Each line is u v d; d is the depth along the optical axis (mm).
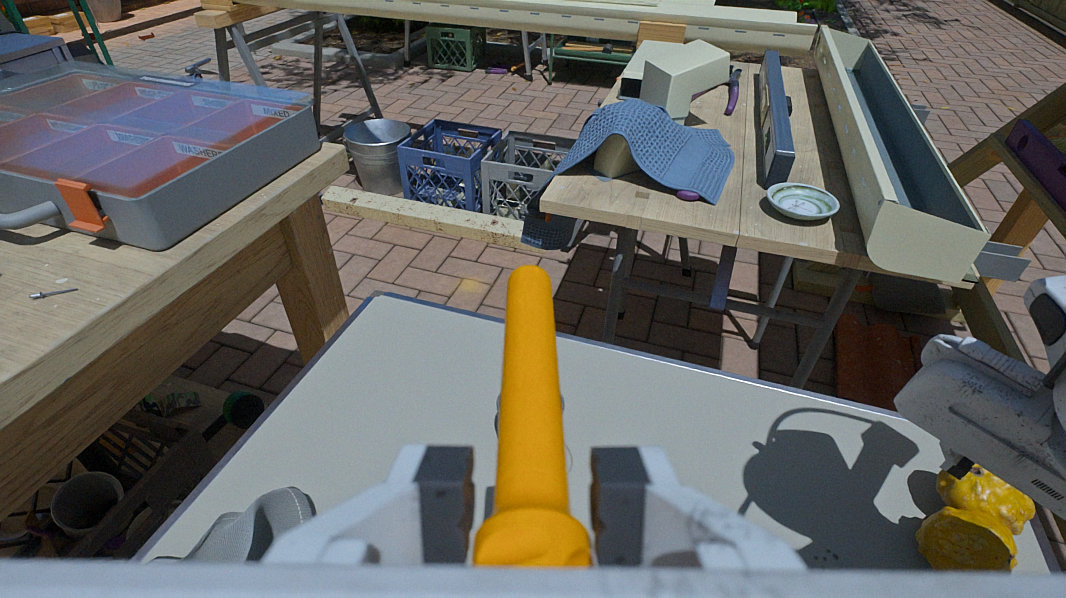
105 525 722
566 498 117
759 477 558
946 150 2905
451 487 97
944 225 619
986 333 1549
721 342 1737
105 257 538
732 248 956
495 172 2110
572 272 2018
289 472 557
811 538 508
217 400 1246
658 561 94
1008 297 1926
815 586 60
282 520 498
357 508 88
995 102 3501
